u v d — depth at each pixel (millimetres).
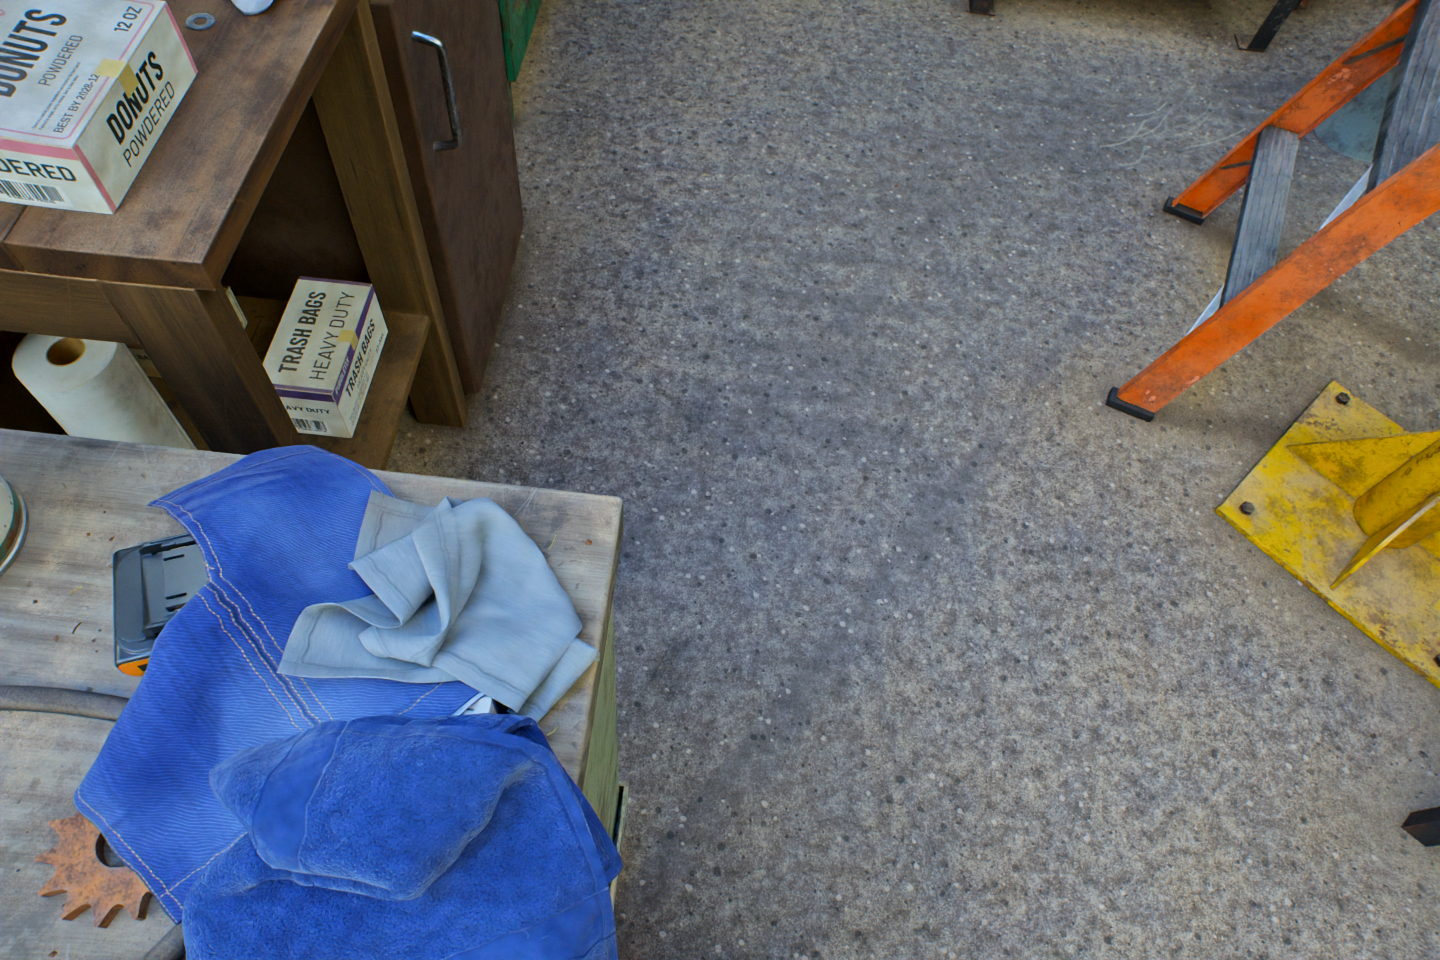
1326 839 1515
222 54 906
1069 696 1613
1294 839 1512
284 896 450
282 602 510
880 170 2241
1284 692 1640
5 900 467
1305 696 1639
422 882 435
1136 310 2071
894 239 2129
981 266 2105
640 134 2249
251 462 593
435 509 575
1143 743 1579
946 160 2275
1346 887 1480
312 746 456
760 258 2074
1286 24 2676
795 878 1438
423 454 1769
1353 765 1581
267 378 964
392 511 580
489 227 1725
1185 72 2535
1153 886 1463
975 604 1688
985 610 1683
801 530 1740
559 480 1760
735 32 2475
